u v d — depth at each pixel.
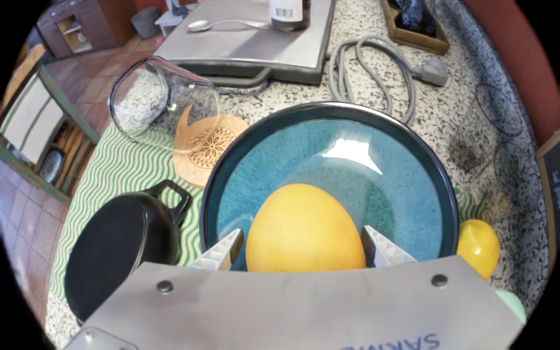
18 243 1.120
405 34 0.357
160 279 0.080
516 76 0.259
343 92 0.300
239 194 0.229
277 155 0.249
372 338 0.052
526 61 0.224
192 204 0.262
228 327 0.059
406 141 0.229
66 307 0.200
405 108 0.311
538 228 0.179
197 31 0.364
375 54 0.364
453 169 0.266
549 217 0.162
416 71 0.319
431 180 0.216
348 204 0.234
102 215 0.208
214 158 0.274
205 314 0.064
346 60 0.357
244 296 0.073
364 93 0.324
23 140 0.763
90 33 1.843
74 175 1.375
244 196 0.231
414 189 0.224
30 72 0.745
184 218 0.255
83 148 1.336
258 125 0.233
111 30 1.820
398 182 0.234
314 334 0.056
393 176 0.237
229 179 0.228
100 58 2.041
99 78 1.856
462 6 0.391
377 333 0.053
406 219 0.219
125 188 0.274
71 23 1.889
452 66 0.356
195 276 0.084
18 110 0.690
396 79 0.337
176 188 0.262
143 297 0.068
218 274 0.086
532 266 0.171
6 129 0.631
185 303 0.068
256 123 0.233
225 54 0.325
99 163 0.292
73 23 1.780
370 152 0.248
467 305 0.053
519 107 0.243
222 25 0.365
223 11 0.392
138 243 0.195
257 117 0.312
